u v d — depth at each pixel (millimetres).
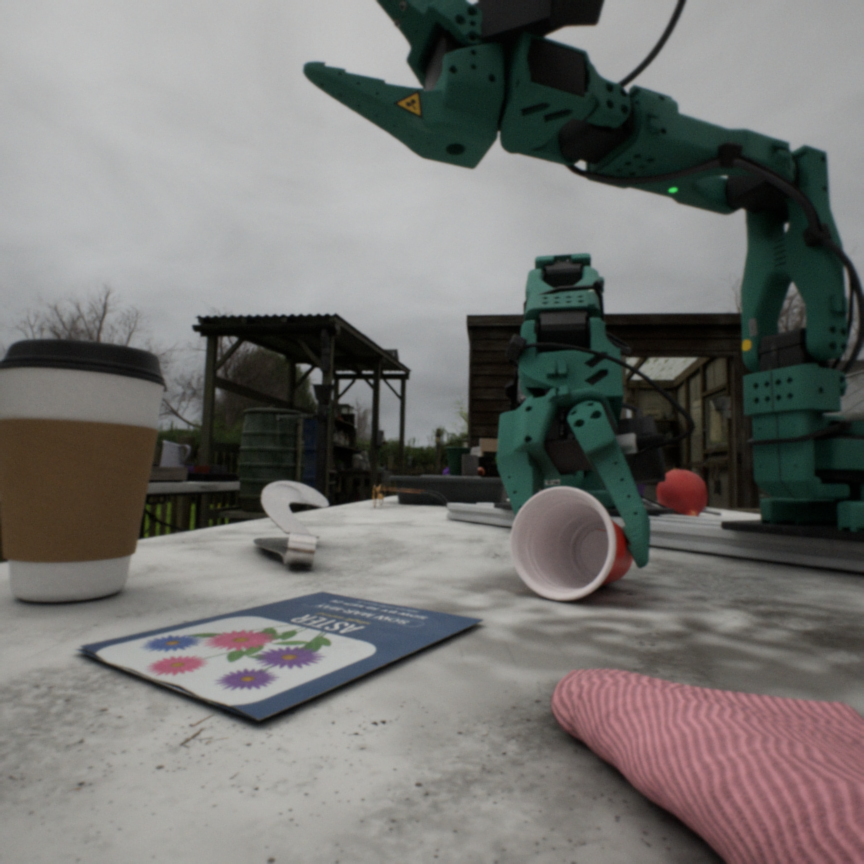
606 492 551
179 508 4713
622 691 105
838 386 346
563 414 316
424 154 299
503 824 88
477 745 114
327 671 149
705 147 322
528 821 89
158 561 336
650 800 95
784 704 127
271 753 109
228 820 87
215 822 86
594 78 288
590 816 90
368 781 100
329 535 507
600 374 337
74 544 220
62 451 217
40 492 216
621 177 338
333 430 6757
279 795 94
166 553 370
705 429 5934
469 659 169
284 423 4914
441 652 176
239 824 86
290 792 96
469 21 278
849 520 334
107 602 229
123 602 230
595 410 302
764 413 370
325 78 269
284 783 98
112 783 96
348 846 82
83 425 220
